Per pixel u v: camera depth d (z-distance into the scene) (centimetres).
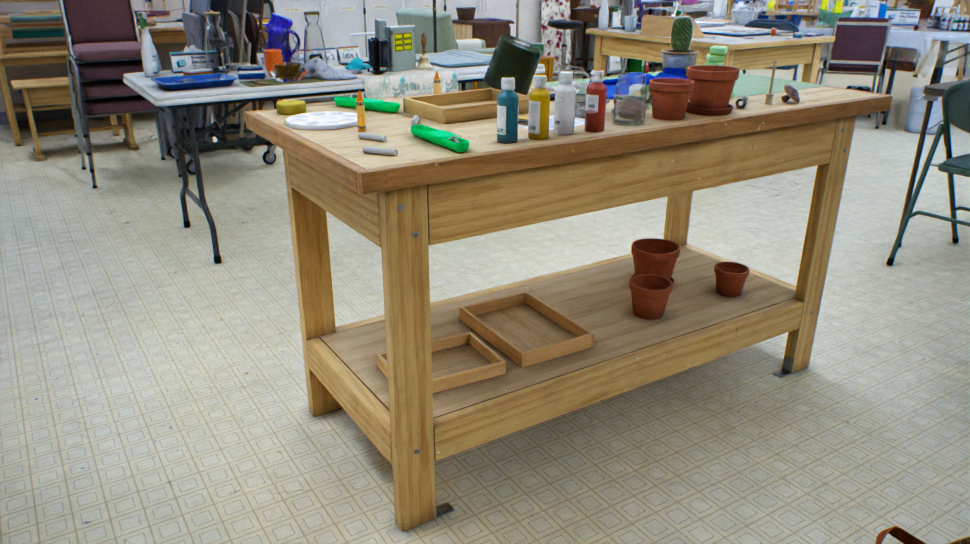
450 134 151.5
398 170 136.8
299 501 183.7
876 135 573.7
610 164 170.4
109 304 289.6
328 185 167.9
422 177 139.9
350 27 696.3
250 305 288.8
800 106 194.7
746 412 220.2
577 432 210.8
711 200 416.6
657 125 171.9
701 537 172.3
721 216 390.3
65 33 443.2
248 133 521.6
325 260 203.1
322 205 173.9
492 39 704.3
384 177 135.8
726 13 682.8
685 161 182.9
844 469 195.4
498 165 148.1
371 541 171.0
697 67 188.7
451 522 176.9
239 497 185.1
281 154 516.1
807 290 229.8
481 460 198.9
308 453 201.7
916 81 835.0
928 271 320.8
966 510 180.8
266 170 476.4
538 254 339.4
